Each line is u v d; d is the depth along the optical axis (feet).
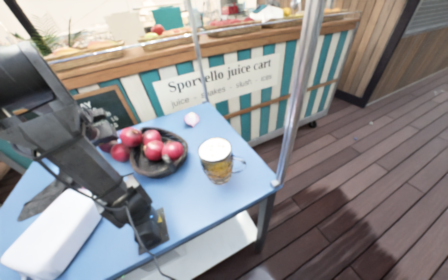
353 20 3.957
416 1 4.701
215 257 2.815
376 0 5.536
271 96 4.267
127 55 2.628
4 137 0.507
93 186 0.792
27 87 0.555
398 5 5.085
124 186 0.956
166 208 1.496
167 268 2.740
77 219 1.257
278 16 3.450
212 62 3.063
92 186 0.788
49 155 0.590
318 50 4.069
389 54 5.758
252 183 1.625
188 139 2.279
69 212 1.307
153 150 1.782
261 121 4.654
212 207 1.466
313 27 0.701
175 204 1.521
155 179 1.777
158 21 3.533
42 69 0.559
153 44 2.630
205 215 1.413
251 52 3.296
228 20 3.295
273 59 3.626
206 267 2.708
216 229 3.194
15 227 1.455
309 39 0.734
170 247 1.267
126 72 2.501
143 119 3.093
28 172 2.054
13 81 0.520
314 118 5.817
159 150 1.817
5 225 1.479
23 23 7.320
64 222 1.239
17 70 0.519
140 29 3.472
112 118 2.790
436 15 6.009
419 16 5.518
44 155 0.579
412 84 8.661
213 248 2.931
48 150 0.591
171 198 1.575
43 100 0.731
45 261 1.039
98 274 1.122
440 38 6.904
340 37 4.148
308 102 5.150
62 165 0.653
